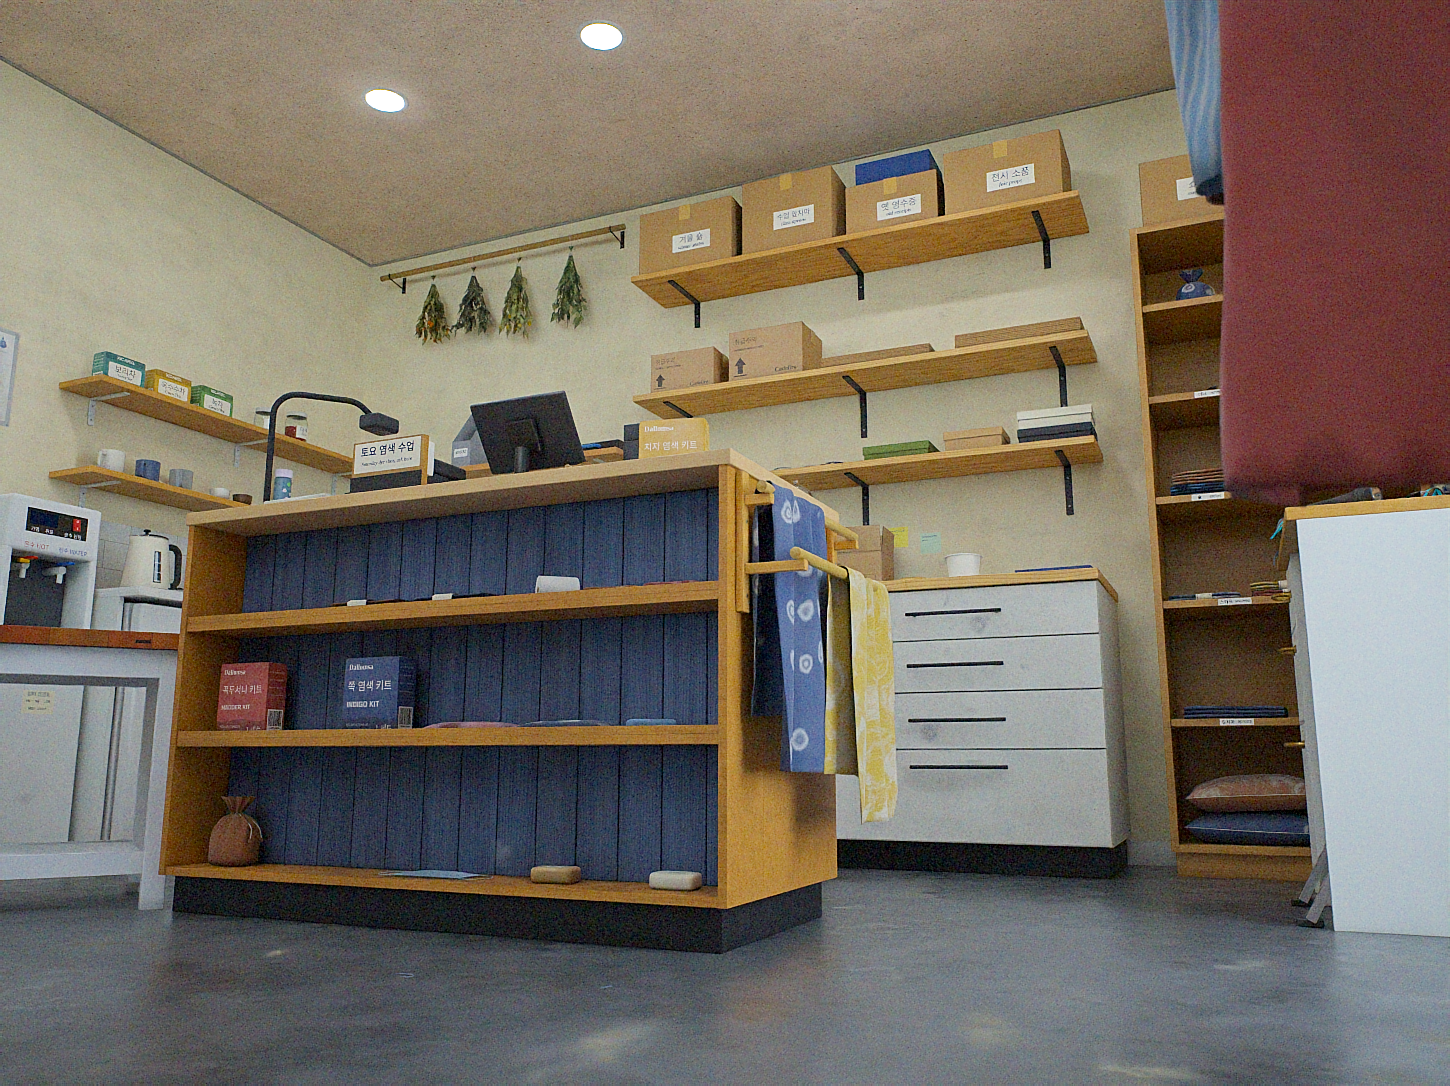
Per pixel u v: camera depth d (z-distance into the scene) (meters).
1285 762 3.492
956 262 4.232
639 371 4.732
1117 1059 1.283
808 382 4.172
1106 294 3.981
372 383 5.338
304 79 3.965
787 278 4.425
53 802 3.440
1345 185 0.848
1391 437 0.809
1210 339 3.791
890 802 2.406
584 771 2.288
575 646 2.346
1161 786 3.644
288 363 4.932
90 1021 1.464
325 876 2.323
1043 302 4.069
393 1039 1.371
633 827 2.222
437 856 2.400
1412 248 0.829
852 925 2.310
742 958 1.928
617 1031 1.413
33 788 3.387
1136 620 3.759
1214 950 2.012
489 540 2.482
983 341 3.859
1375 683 2.285
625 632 2.303
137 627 3.591
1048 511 3.938
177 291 4.429
